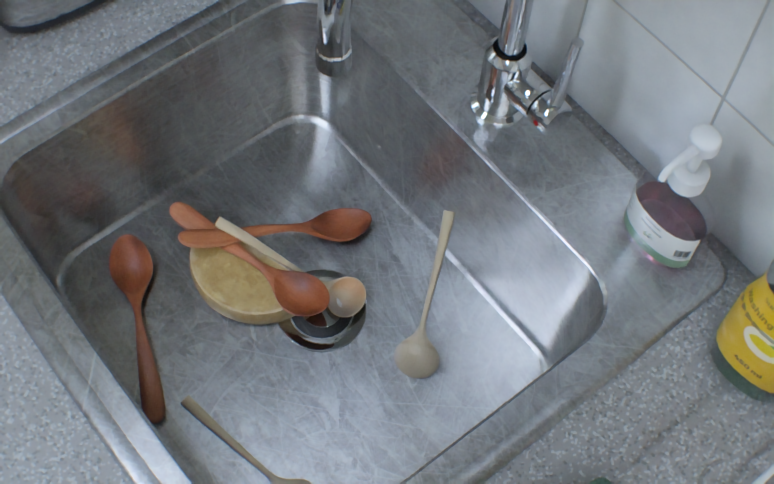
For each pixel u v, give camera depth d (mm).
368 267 1134
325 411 1055
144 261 1115
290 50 1136
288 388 1065
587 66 990
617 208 979
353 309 1103
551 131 963
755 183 885
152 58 1037
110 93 1015
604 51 956
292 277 1083
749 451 874
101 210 1114
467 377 1080
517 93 962
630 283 943
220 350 1081
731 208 930
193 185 1172
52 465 841
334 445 1039
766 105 823
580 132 1016
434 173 1088
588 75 996
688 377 905
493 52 955
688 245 905
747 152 872
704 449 874
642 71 928
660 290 941
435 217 1134
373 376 1075
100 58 1038
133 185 1122
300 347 1086
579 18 959
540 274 1024
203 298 1096
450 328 1105
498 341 1100
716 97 867
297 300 1076
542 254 1003
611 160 1003
